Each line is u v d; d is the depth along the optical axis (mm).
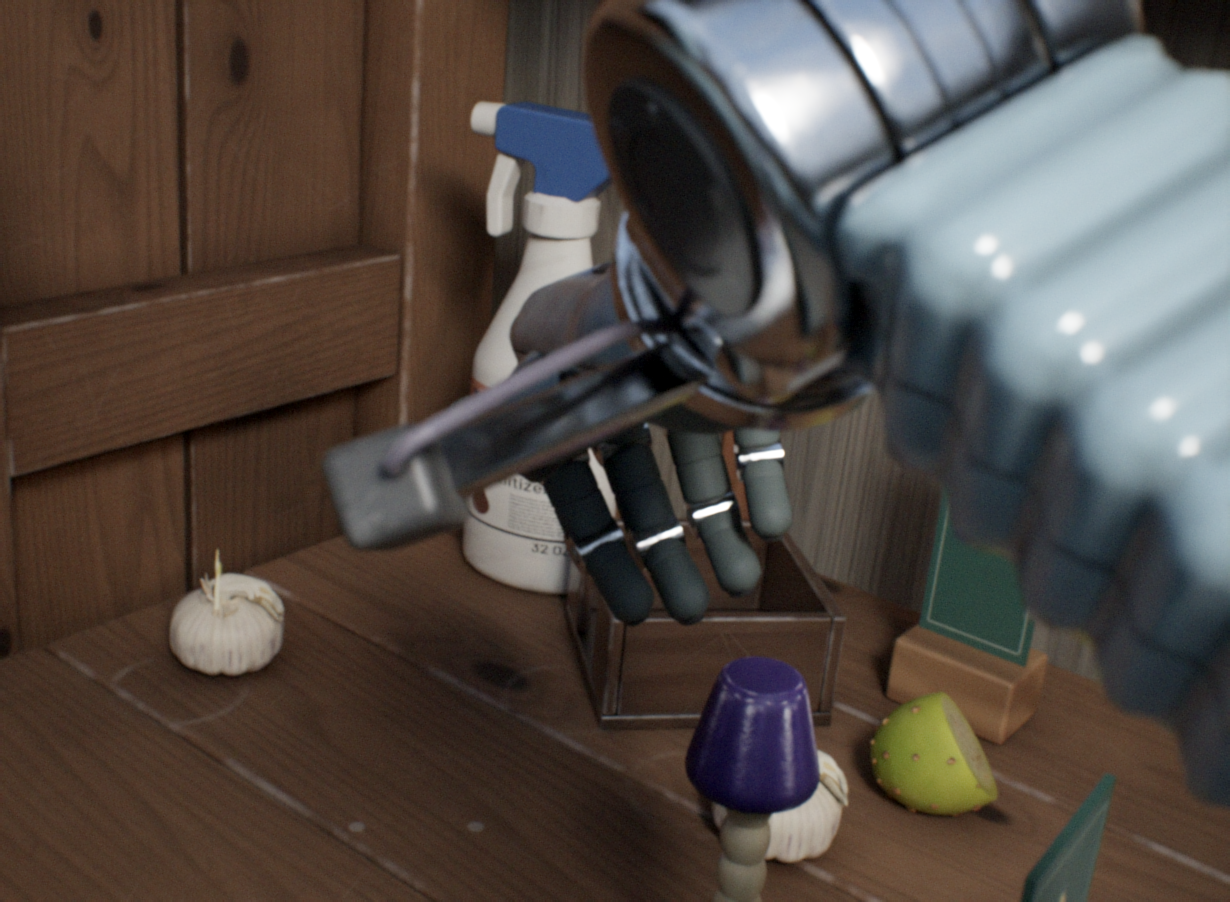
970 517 214
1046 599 206
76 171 850
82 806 669
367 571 912
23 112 814
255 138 942
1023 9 211
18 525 887
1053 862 372
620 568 467
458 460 260
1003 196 191
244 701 763
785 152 201
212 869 636
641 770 733
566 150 825
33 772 690
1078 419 179
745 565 464
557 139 825
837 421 978
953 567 799
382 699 775
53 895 612
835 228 206
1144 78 204
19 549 893
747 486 461
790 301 217
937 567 805
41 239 845
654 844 678
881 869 674
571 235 837
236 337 924
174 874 631
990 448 198
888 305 208
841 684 830
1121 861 695
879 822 708
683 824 694
